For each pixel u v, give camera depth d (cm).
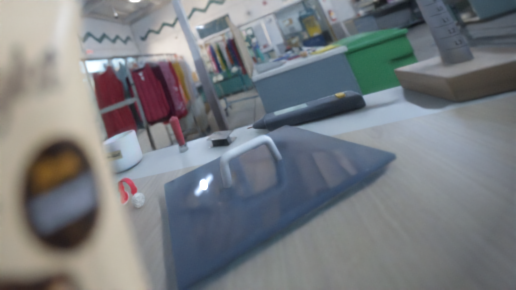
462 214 11.6
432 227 11.5
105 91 237.6
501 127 16.5
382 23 689.4
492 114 18.3
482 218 11.0
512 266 8.9
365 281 10.3
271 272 12.2
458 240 10.5
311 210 15.4
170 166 33.4
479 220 11.0
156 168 34.8
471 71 21.5
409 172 15.5
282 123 31.4
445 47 25.0
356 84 130.6
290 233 14.2
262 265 12.8
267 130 33.3
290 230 14.5
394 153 18.0
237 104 482.6
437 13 24.9
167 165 34.3
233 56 429.8
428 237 11.1
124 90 235.3
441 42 25.2
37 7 5.3
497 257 9.4
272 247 13.7
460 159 15.0
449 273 9.4
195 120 306.9
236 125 336.8
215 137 34.8
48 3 5.5
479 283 8.8
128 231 5.1
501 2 382.7
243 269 13.0
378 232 12.2
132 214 23.6
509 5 379.5
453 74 22.0
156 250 17.1
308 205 16.0
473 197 12.2
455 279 9.2
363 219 13.3
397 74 29.9
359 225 13.0
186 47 915.5
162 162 36.5
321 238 13.1
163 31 950.8
